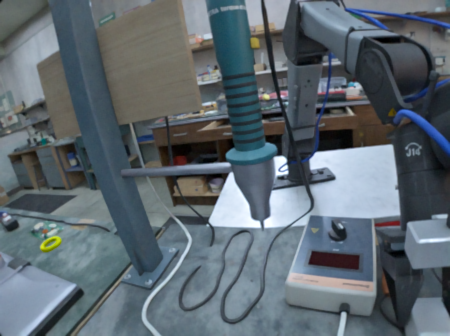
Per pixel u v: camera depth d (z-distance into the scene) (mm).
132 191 351
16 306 288
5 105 4139
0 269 357
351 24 270
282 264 357
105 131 305
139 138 3168
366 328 228
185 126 1932
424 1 1729
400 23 1877
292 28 386
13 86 3855
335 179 642
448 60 1847
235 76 220
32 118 3791
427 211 178
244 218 554
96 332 276
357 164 703
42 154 3287
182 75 273
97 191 3119
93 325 288
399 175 210
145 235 371
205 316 291
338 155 797
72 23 246
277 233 425
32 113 3928
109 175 318
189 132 1942
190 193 2232
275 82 232
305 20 342
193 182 2191
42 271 374
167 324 285
